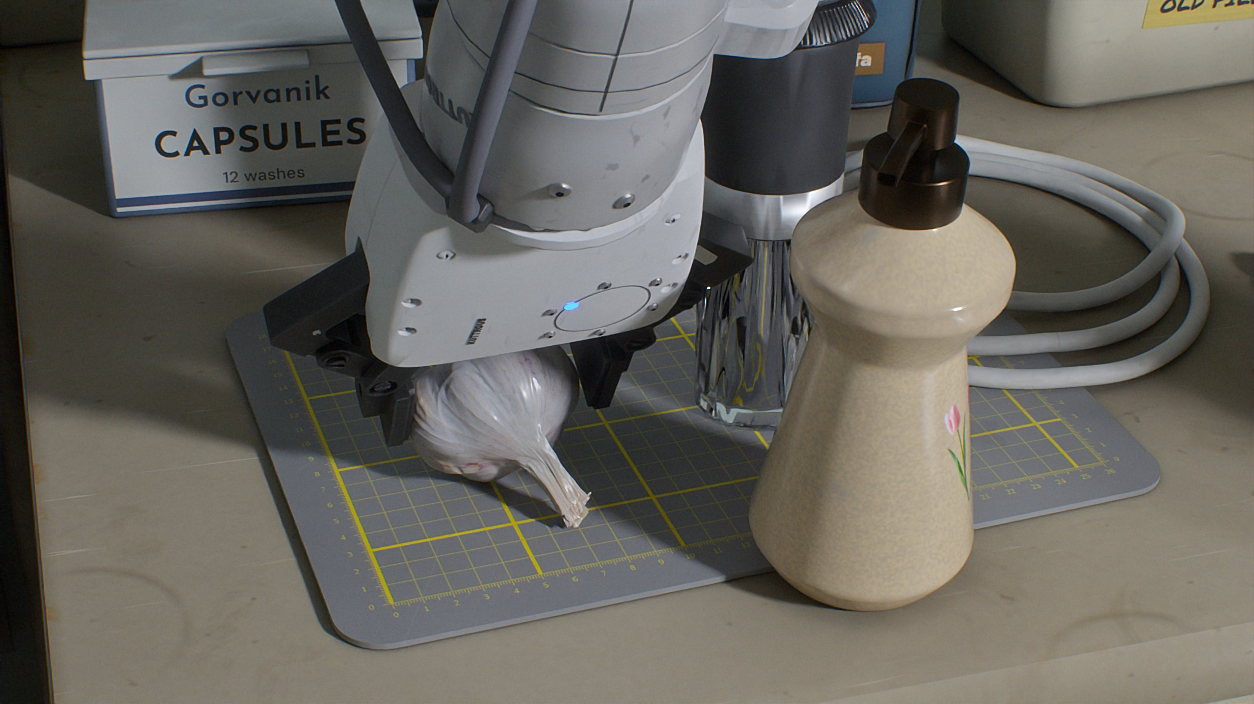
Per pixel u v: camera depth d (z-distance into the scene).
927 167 0.609
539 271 0.609
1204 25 1.022
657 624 0.675
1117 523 0.727
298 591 0.687
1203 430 0.779
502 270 0.603
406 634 0.664
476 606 0.677
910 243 0.612
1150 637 0.677
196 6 0.910
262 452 0.756
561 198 0.550
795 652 0.664
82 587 0.686
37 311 0.841
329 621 0.674
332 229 0.905
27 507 1.186
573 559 0.700
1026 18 1.013
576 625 0.674
